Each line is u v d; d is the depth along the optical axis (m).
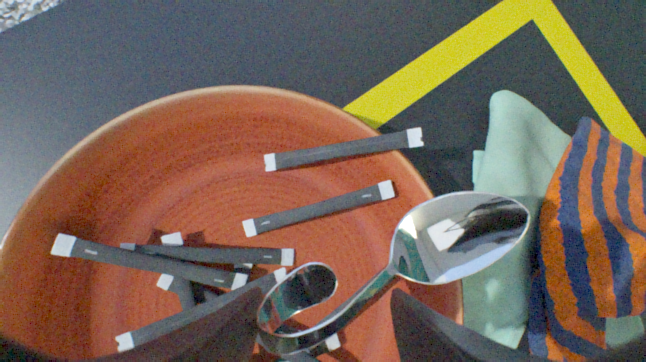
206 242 0.234
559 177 0.272
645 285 0.244
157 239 0.228
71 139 0.236
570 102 0.311
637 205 0.285
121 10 0.251
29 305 0.189
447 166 0.282
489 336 0.270
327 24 0.278
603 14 0.328
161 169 0.222
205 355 0.081
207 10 0.262
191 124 0.216
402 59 0.286
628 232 0.249
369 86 0.278
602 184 0.283
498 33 0.305
